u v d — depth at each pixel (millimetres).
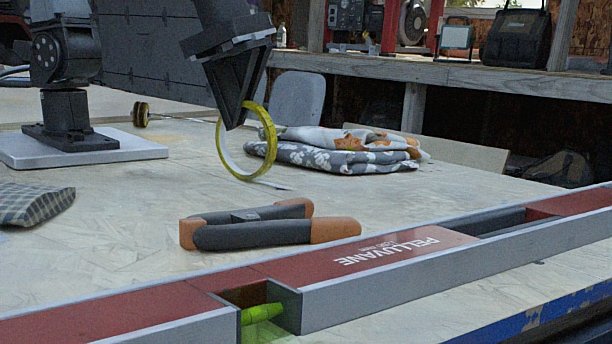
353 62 3516
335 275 411
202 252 532
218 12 688
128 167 825
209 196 704
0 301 425
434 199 734
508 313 441
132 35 6709
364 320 421
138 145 881
